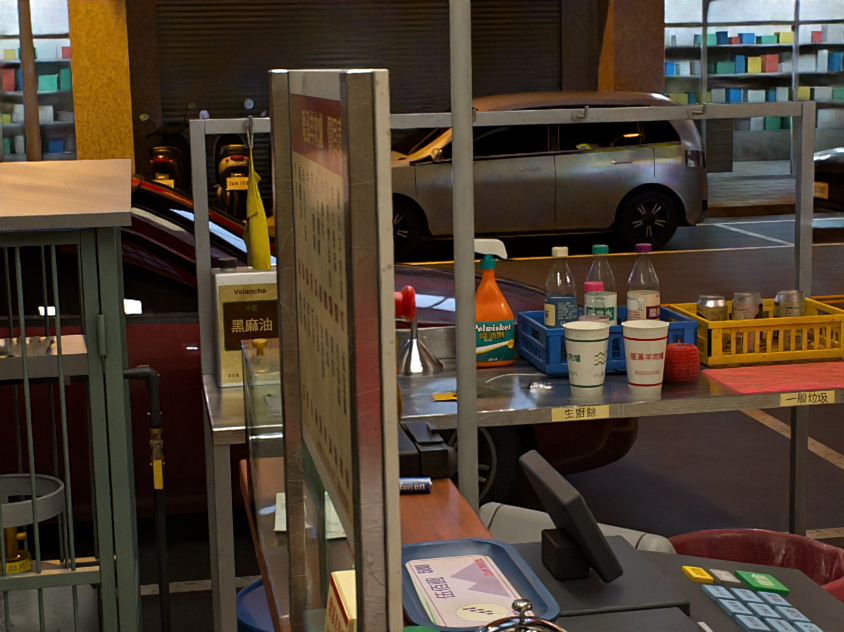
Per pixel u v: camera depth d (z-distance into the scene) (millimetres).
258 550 1287
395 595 655
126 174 2847
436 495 1396
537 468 1488
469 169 1531
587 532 1390
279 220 995
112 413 2604
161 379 5292
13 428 5224
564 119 3155
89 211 2504
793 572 1617
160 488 3009
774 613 1431
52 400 3061
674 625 1334
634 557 1512
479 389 2902
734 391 2835
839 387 2849
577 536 1399
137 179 5911
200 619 4785
